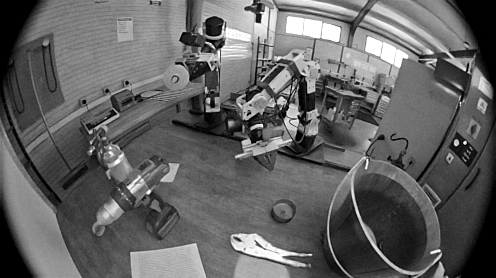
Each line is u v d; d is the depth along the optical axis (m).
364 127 3.246
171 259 0.289
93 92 0.937
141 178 0.252
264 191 0.518
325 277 0.258
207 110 0.793
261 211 0.449
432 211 0.150
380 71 3.785
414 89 0.854
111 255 0.236
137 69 1.372
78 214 0.288
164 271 0.256
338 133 2.809
